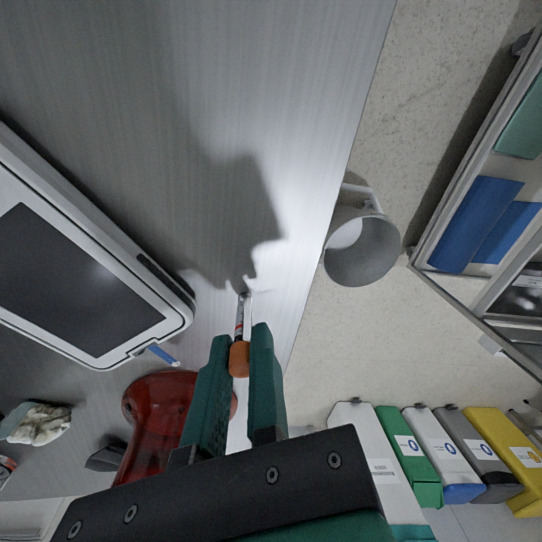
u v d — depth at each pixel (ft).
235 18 0.397
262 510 0.225
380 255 3.069
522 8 2.645
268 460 0.257
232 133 0.480
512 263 2.370
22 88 0.423
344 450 0.242
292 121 0.478
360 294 4.554
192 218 0.563
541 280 2.521
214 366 0.457
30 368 0.770
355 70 0.445
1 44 0.394
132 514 0.260
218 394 0.415
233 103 0.454
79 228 0.471
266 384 0.384
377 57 0.439
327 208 0.579
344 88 0.457
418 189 3.572
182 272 0.637
